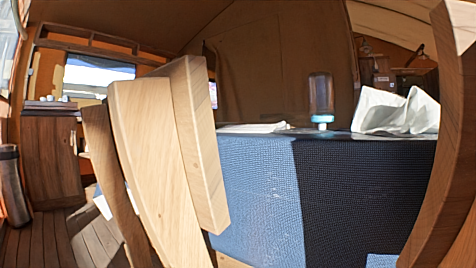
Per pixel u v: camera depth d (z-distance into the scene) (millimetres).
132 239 374
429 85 2341
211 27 2532
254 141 261
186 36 2673
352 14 2822
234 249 283
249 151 264
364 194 171
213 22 2511
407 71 2819
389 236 144
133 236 378
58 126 1086
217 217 204
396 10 1897
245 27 2175
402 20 2014
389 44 3016
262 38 2036
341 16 1475
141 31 2172
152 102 168
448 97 59
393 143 155
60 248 583
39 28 954
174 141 191
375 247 153
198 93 182
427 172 125
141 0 1696
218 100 2296
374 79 1310
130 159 148
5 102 761
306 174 215
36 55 1132
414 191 133
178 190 193
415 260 66
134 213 393
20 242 399
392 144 155
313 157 210
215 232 205
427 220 69
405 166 143
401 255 91
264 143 251
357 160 179
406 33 2253
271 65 1975
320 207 202
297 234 217
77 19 1414
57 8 1091
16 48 813
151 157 166
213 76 3907
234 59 2289
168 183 182
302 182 217
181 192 197
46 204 915
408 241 88
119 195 365
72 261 535
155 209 165
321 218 200
